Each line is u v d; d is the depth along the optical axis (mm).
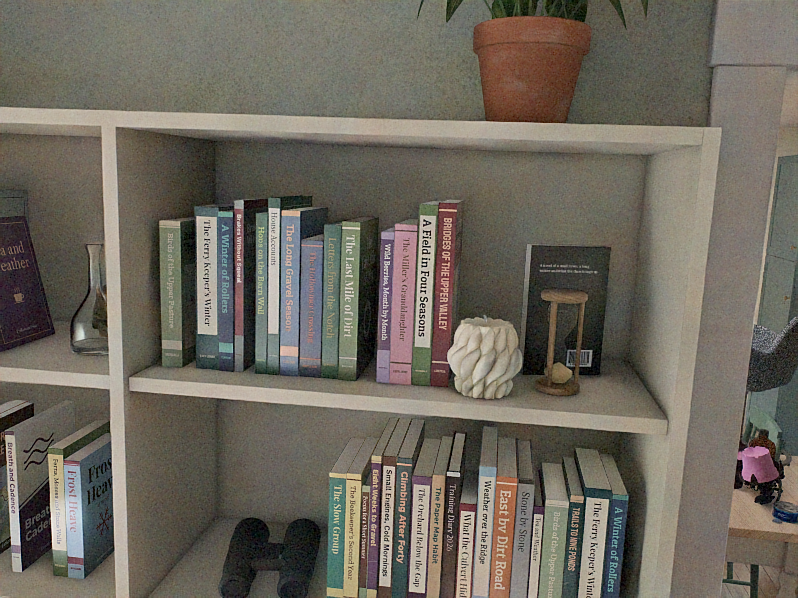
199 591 996
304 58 1080
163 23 1101
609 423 815
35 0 1123
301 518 1195
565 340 968
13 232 1033
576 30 824
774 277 5300
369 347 991
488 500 898
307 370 918
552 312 871
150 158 912
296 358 915
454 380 930
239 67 1096
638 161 1028
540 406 836
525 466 931
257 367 924
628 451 1028
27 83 1147
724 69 984
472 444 1132
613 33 1014
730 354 1045
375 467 908
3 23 1136
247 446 1187
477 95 1053
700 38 999
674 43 1005
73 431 1131
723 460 1072
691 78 1009
